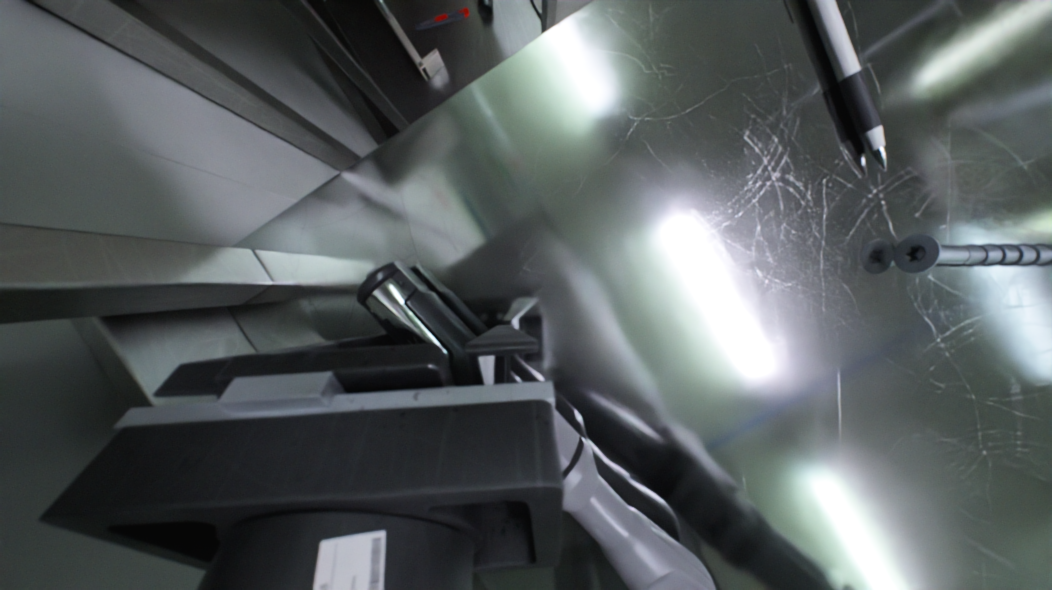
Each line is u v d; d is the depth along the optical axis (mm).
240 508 63
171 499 62
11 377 126
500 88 184
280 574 56
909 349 187
